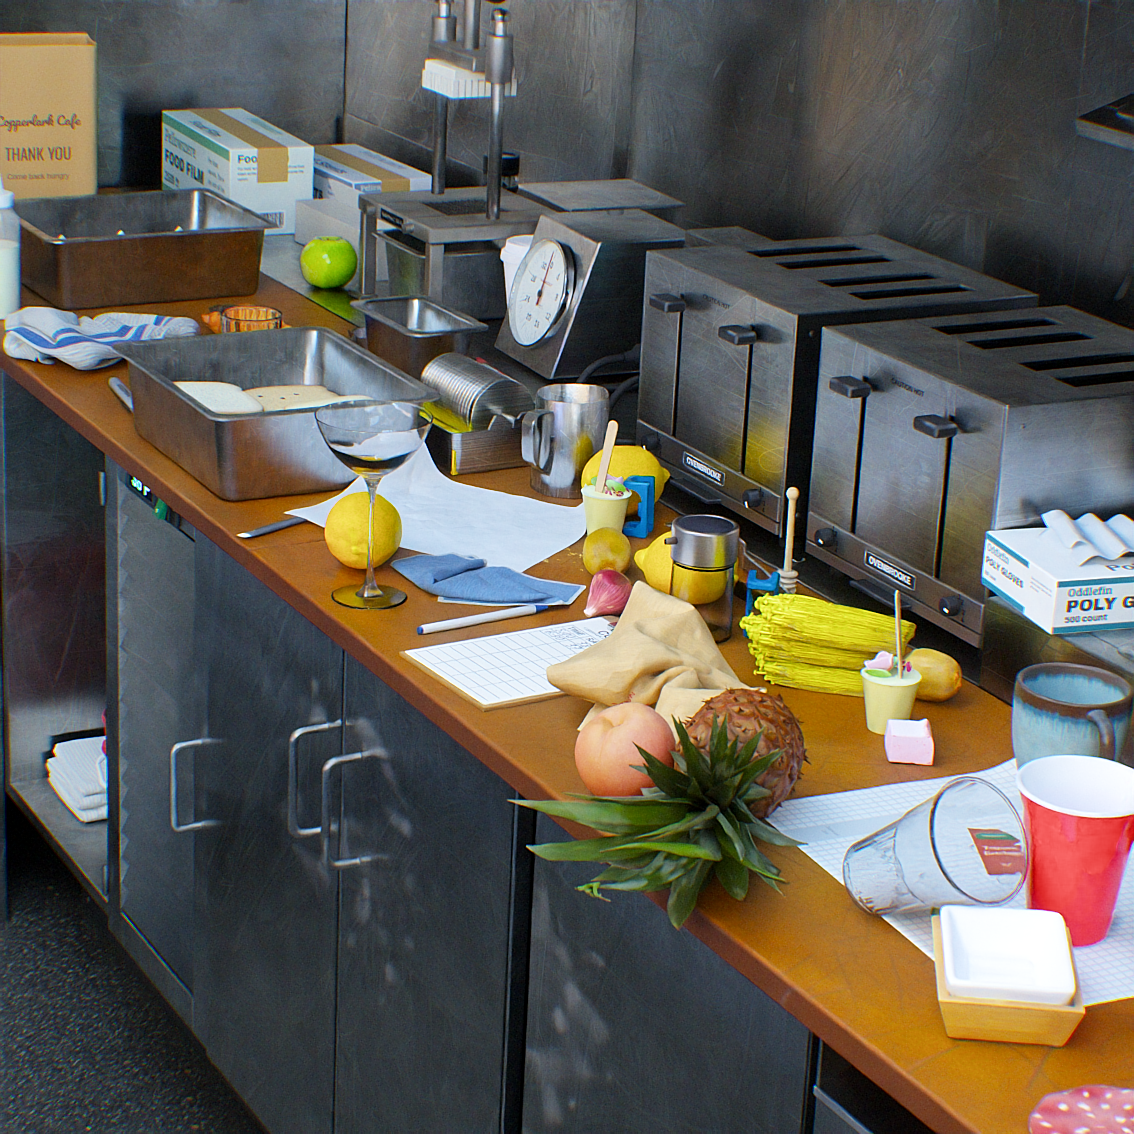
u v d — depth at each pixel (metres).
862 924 2.052
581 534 2.867
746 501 2.860
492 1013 2.474
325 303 3.759
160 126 4.444
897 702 2.386
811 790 2.281
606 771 2.204
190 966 3.230
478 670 2.487
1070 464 2.536
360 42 4.500
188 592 3.071
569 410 2.961
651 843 1.969
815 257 3.019
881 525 2.676
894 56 3.211
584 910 2.292
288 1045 2.932
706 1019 2.132
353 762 2.666
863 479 2.694
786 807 2.246
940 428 2.531
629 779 2.202
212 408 3.051
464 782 2.472
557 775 2.286
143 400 3.089
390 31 4.396
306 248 3.819
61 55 3.847
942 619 2.601
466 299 3.676
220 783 3.023
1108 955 2.018
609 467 2.903
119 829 3.371
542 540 2.851
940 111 3.145
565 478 2.984
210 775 3.048
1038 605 2.427
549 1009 2.371
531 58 3.992
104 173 4.424
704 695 2.323
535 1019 2.398
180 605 3.109
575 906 2.305
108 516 3.272
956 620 2.582
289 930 2.890
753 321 2.837
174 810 3.085
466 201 3.745
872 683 2.386
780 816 2.228
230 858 3.024
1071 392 2.538
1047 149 2.984
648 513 2.893
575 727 2.386
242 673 2.924
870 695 2.393
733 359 2.880
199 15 4.418
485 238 3.606
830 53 3.325
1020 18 2.999
